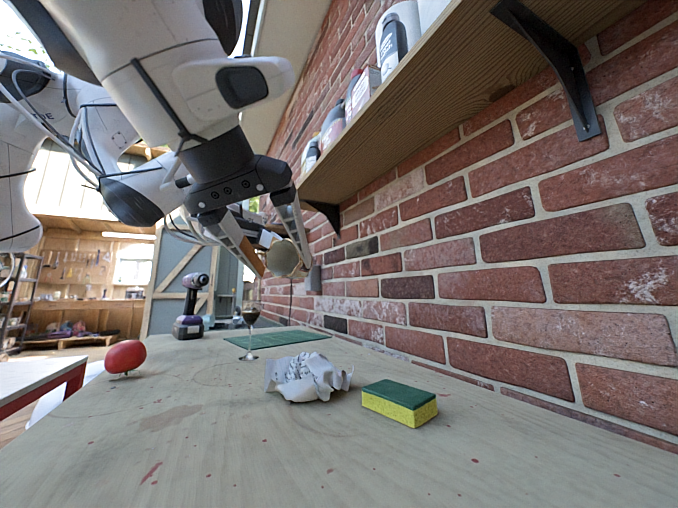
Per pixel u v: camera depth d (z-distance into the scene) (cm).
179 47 15.2
